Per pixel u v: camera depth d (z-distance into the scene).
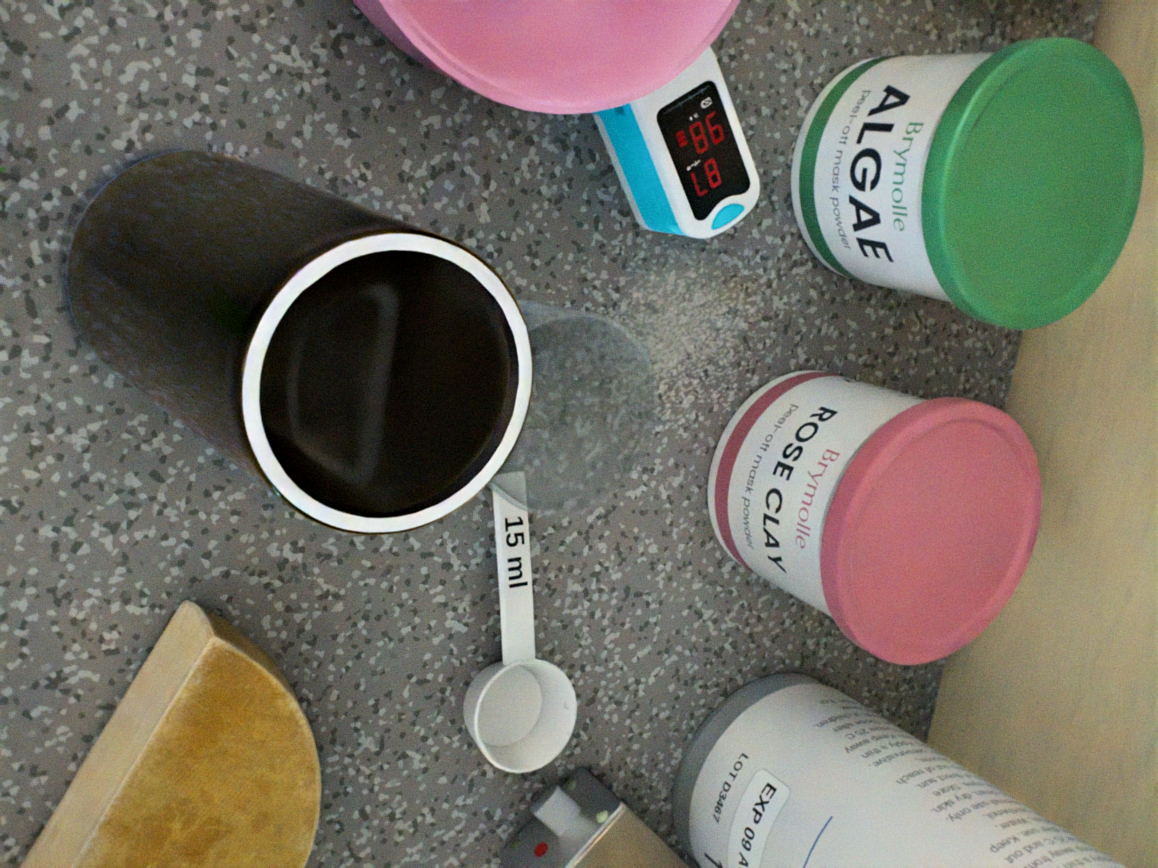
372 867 0.432
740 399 0.461
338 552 0.396
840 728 0.460
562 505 0.434
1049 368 0.536
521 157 0.394
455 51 0.355
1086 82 0.399
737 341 0.453
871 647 0.413
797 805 0.438
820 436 0.422
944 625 0.430
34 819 0.369
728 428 0.458
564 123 0.398
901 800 0.419
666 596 0.467
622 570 0.453
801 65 0.437
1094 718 0.511
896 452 0.396
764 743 0.465
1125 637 0.501
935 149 0.381
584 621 0.451
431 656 0.423
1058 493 0.530
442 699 0.429
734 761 0.468
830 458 0.413
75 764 0.371
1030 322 0.412
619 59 0.356
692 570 0.470
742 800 0.457
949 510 0.417
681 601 0.471
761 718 0.475
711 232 0.400
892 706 0.544
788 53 0.433
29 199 0.328
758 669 0.499
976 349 0.515
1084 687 0.515
